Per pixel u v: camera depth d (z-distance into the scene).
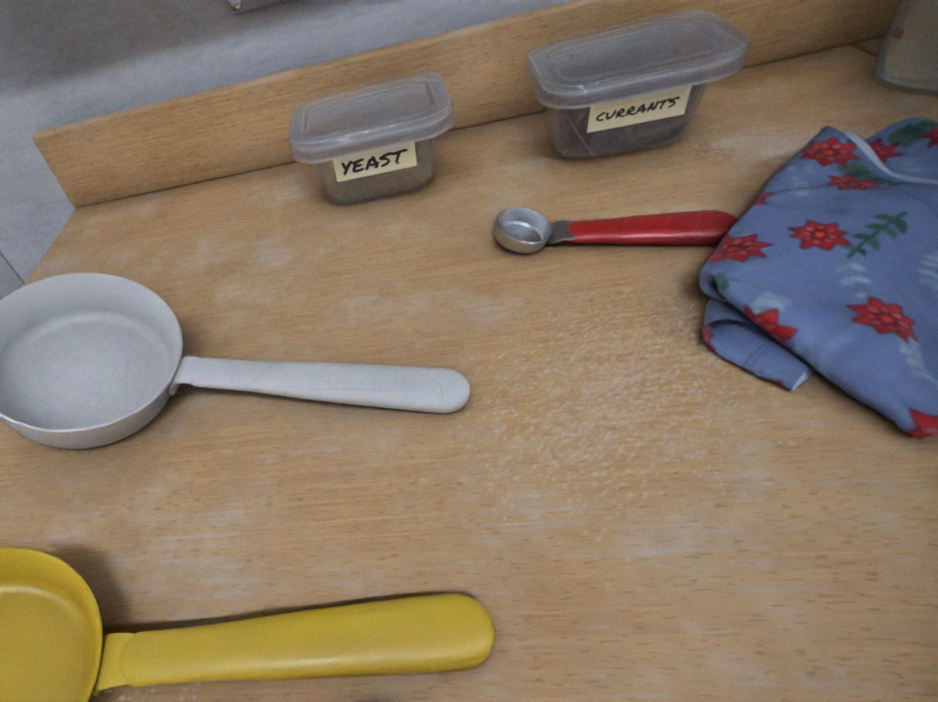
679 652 0.217
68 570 0.265
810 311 0.287
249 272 0.477
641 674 0.215
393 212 0.490
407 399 0.319
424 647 0.225
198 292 0.474
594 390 0.310
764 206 0.342
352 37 0.559
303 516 0.298
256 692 0.242
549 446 0.292
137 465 0.352
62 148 0.610
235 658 0.233
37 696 0.255
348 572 0.270
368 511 0.291
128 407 0.381
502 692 0.221
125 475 0.348
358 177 0.485
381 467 0.308
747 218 0.341
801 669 0.206
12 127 0.646
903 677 0.198
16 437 0.398
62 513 0.339
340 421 0.338
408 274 0.423
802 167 0.364
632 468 0.273
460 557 0.263
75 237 0.609
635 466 0.274
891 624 0.209
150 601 0.284
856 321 0.279
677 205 0.406
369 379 0.329
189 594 0.282
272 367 0.346
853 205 0.323
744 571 0.231
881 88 0.446
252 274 0.474
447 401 0.314
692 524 0.249
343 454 0.320
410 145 0.462
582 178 0.458
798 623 0.215
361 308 0.408
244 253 0.501
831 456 0.256
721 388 0.293
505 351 0.346
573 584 0.243
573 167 0.473
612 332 0.336
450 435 0.312
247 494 0.317
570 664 0.222
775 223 0.329
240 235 0.525
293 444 0.334
